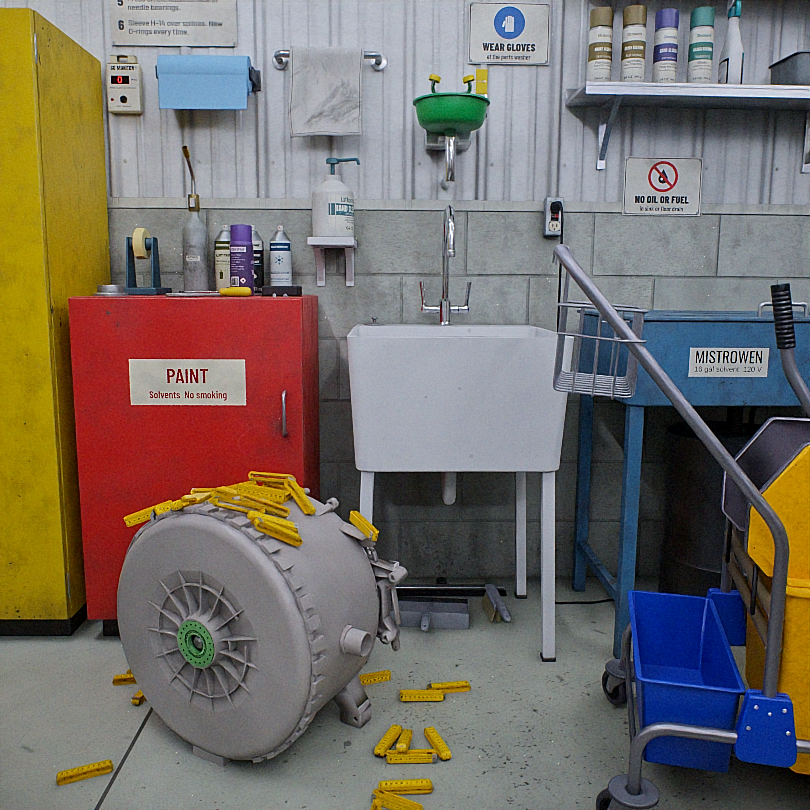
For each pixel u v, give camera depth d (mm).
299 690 1415
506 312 2429
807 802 1446
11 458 1978
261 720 1469
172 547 1524
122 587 1614
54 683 1863
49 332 1936
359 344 1820
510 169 2367
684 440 2106
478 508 2526
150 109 2311
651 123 2356
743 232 2411
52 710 1744
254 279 2282
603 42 2124
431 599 2375
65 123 2020
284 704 1434
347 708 1697
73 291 2080
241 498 1531
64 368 2023
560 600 2385
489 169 2366
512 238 2395
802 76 2128
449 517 2528
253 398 1972
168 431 1979
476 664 1977
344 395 2456
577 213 2388
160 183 2345
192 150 2330
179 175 2343
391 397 1848
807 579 1281
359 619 1576
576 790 1481
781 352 1303
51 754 1580
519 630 2175
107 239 2333
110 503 2004
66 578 2042
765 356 1873
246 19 2279
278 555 1454
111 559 2027
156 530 1542
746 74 2343
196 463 1994
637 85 2091
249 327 1943
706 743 1317
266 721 1462
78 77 2102
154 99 2307
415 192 2371
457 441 1876
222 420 1978
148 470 1993
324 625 1462
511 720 1722
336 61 2207
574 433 2496
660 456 2516
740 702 1798
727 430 2163
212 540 1468
